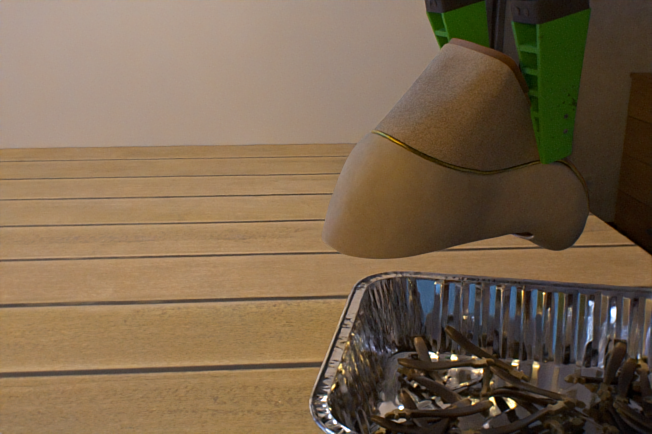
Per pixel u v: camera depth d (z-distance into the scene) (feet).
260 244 2.907
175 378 1.905
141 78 4.593
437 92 1.234
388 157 1.180
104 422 1.712
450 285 2.022
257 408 1.768
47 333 2.155
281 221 3.196
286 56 4.611
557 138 1.354
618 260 2.732
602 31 10.648
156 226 3.130
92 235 3.016
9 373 1.931
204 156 4.444
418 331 2.041
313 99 4.706
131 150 4.612
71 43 4.500
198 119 4.696
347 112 4.747
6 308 2.325
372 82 4.698
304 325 2.205
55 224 3.158
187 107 4.667
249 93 4.667
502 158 1.334
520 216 1.441
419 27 4.611
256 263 2.705
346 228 1.199
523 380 1.892
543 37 1.211
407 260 2.734
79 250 2.842
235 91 4.657
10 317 2.261
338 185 1.232
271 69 4.630
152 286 2.496
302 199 3.531
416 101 1.237
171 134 4.714
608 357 1.941
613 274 2.598
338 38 4.599
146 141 4.717
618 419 1.691
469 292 2.013
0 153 4.531
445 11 1.524
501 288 1.991
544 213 1.485
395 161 1.178
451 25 1.538
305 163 4.262
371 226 1.191
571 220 1.554
